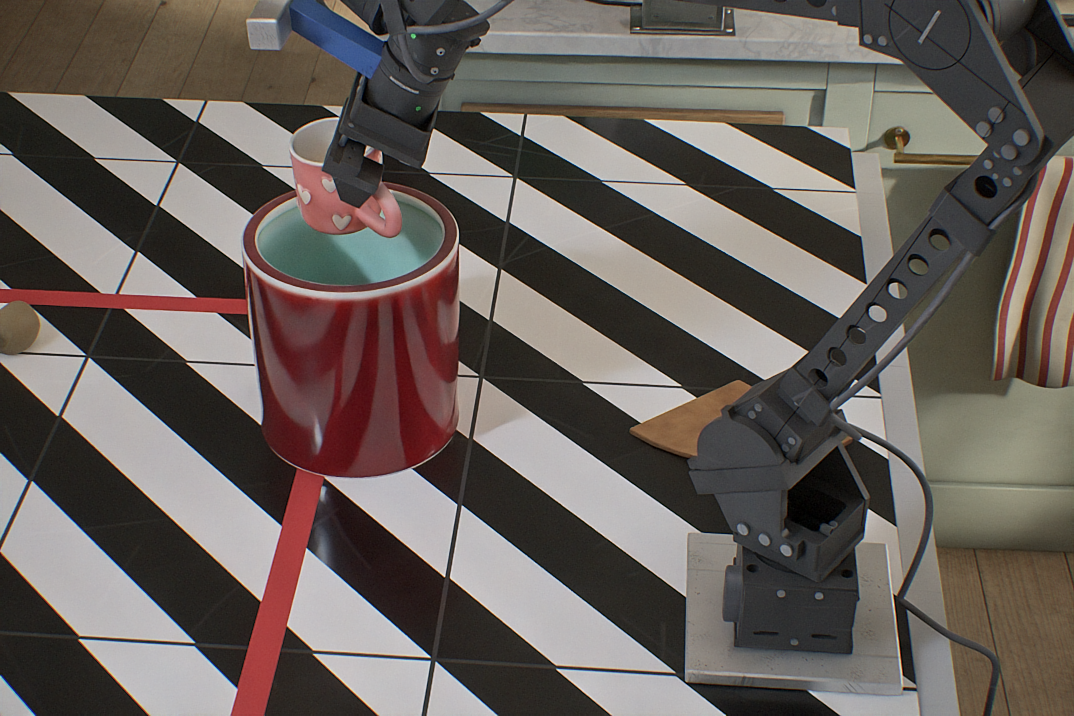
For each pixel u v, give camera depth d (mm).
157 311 1848
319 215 1534
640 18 2361
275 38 1424
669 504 1611
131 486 1628
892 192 2521
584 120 2169
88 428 1695
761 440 1368
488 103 2472
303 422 1612
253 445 1676
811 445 1382
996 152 1132
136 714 1410
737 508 1416
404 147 1463
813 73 2418
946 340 2653
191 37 4274
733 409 1380
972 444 2756
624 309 1853
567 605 1508
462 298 1868
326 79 4108
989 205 1183
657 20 2326
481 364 1777
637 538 1575
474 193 2034
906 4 1124
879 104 2447
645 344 1804
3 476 1639
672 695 1428
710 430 1396
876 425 1702
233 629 1485
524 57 2427
